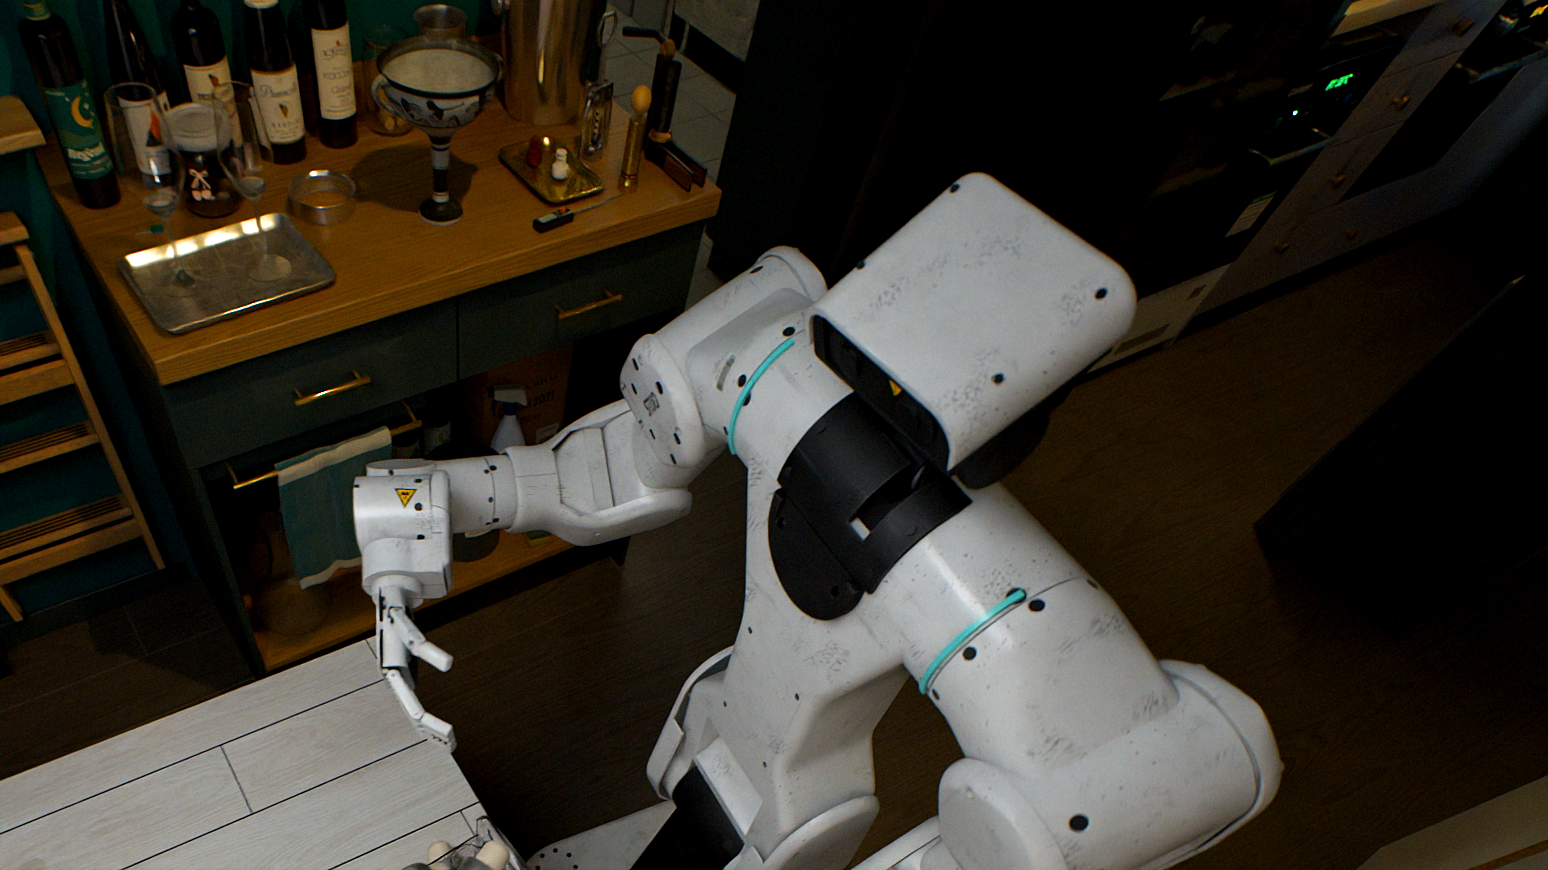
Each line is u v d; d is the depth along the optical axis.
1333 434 2.606
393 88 1.199
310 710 1.161
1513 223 2.963
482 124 1.530
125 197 1.390
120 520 1.969
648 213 1.416
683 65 3.574
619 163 1.483
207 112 1.301
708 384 0.595
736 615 2.206
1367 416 2.119
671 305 1.631
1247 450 2.560
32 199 1.407
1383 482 2.127
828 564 0.533
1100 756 0.449
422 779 1.116
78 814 1.078
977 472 0.444
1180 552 2.357
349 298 1.284
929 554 0.476
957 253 0.400
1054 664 0.444
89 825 1.071
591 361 1.976
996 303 0.387
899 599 0.494
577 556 2.212
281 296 1.255
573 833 1.902
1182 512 2.430
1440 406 1.983
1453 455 2.013
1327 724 2.101
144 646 2.104
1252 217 2.364
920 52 2.040
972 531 0.466
